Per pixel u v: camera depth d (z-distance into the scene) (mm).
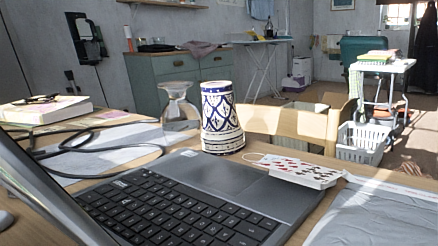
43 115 676
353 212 294
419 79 4159
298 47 4964
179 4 2533
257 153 520
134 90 2394
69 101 758
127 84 2391
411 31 4141
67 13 1935
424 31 3926
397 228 261
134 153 521
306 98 2475
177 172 420
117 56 2285
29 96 1811
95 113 791
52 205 115
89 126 678
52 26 1888
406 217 332
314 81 5536
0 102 1696
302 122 687
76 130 639
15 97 1753
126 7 2291
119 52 2294
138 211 326
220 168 432
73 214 115
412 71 4194
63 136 612
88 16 2063
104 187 377
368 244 235
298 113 691
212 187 379
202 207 334
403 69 1979
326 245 242
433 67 4029
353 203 363
